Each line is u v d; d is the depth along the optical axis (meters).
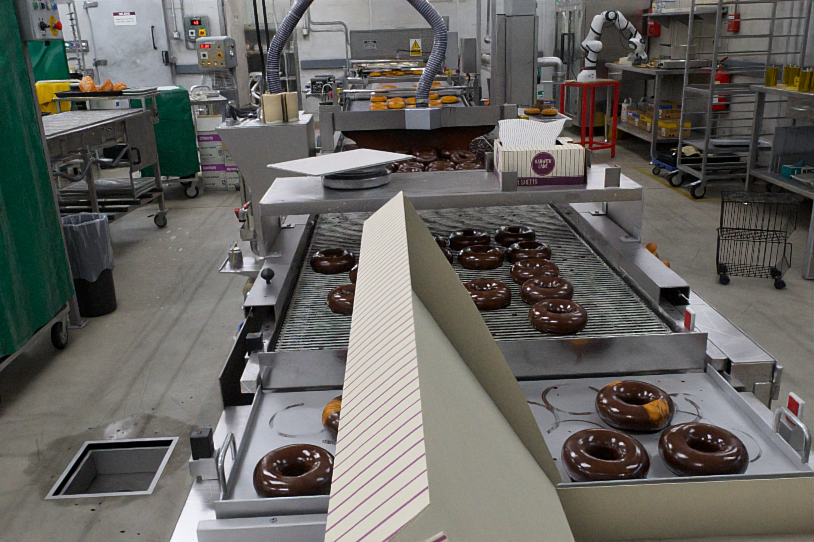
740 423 0.862
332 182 1.429
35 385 2.977
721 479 0.723
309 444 0.797
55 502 2.217
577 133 9.205
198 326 3.521
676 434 0.788
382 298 0.381
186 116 6.049
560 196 1.362
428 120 2.553
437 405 0.452
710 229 4.824
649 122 7.375
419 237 0.599
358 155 1.501
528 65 3.173
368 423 0.269
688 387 0.951
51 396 2.880
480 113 2.591
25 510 2.184
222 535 0.699
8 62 2.859
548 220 1.746
